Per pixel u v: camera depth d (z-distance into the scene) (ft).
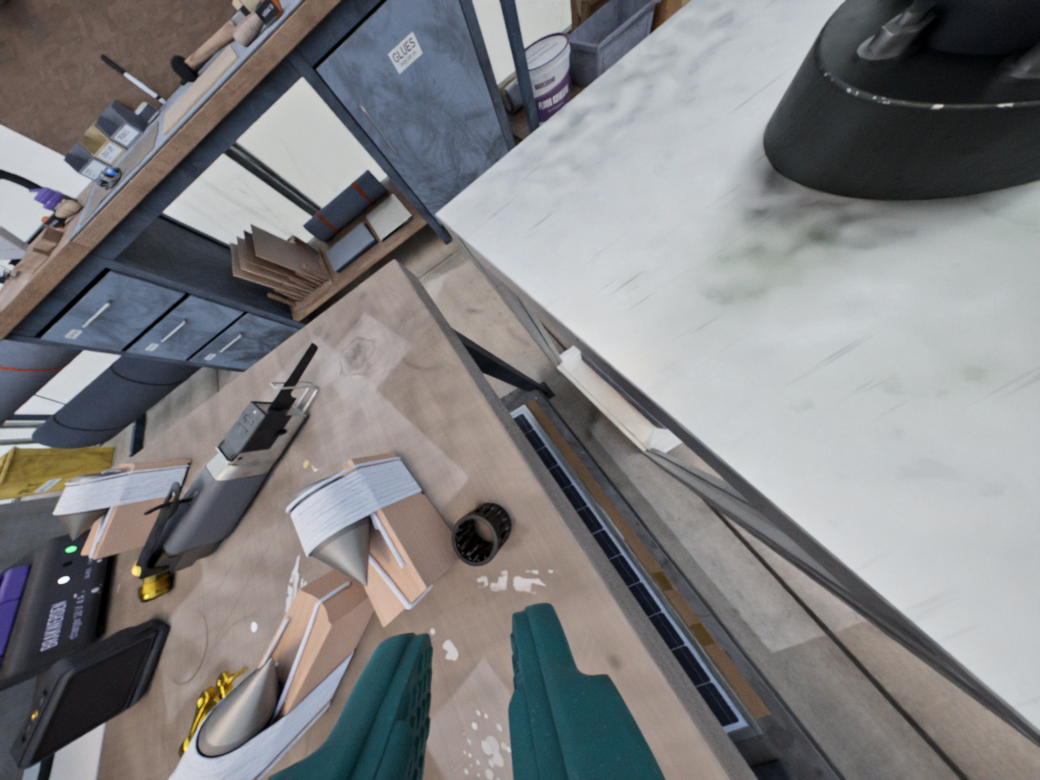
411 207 4.627
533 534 0.499
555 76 3.569
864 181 0.447
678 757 0.356
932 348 0.383
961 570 0.319
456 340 0.804
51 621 0.792
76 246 2.774
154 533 0.661
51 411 6.995
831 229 0.472
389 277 0.884
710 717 0.415
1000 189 0.409
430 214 4.361
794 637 2.127
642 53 0.772
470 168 3.995
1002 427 0.340
